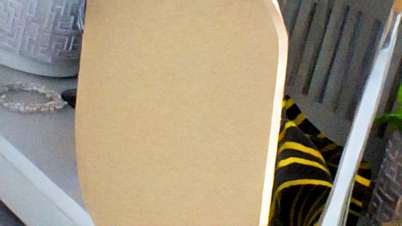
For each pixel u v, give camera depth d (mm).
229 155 534
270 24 525
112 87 649
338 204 630
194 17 594
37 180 793
